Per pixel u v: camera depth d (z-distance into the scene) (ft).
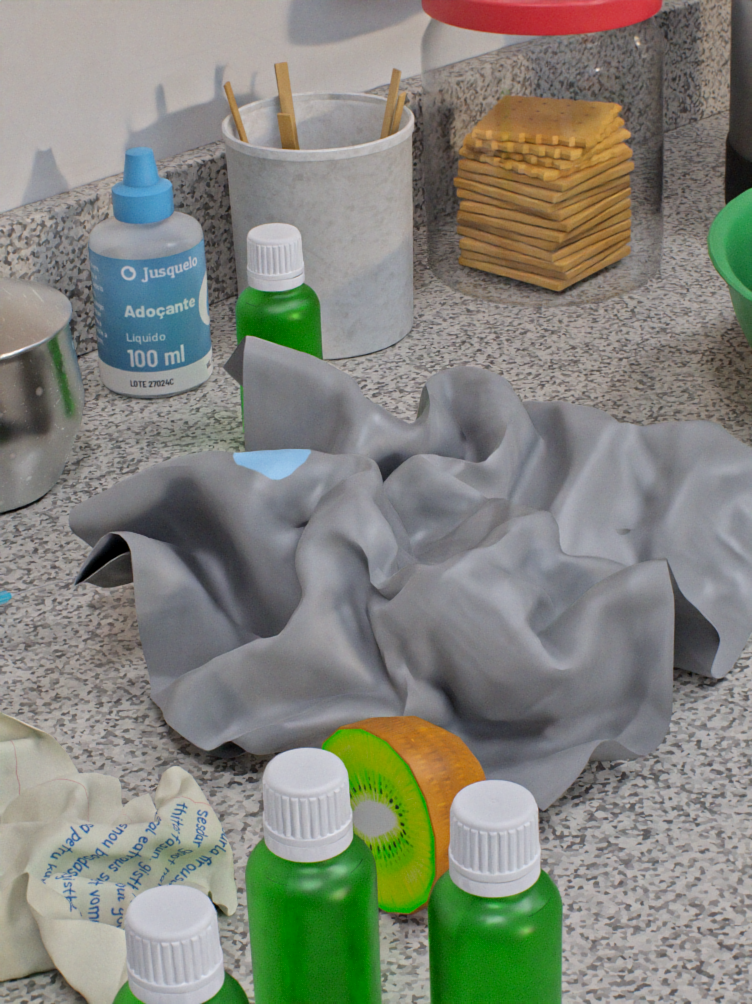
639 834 2.253
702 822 2.265
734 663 2.512
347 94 3.349
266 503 2.436
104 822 2.282
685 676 2.505
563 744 2.361
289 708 2.366
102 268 3.118
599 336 3.318
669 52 4.039
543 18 3.198
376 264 3.232
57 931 2.009
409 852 2.095
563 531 2.589
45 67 3.190
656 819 2.273
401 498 2.592
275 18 3.457
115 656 2.591
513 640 2.262
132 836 2.141
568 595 2.379
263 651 2.337
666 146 4.043
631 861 2.214
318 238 3.188
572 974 2.067
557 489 2.645
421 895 2.095
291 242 2.929
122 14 3.253
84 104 3.259
